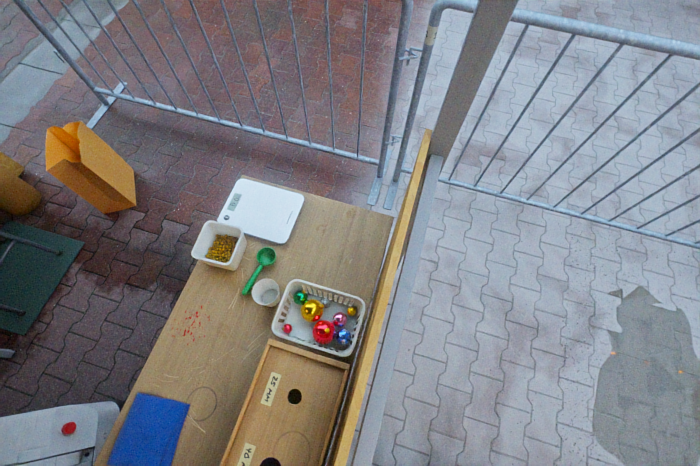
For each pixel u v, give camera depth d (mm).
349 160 2146
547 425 1571
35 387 1601
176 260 1864
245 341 878
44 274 1808
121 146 2162
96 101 2308
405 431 1552
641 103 2378
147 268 1842
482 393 1621
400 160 1874
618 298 1817
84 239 1904
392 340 621
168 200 2011
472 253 1907
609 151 2206
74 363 1646
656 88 2437
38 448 1170
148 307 1758
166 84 2379
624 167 2157
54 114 2256
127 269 1839
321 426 686
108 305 1760
